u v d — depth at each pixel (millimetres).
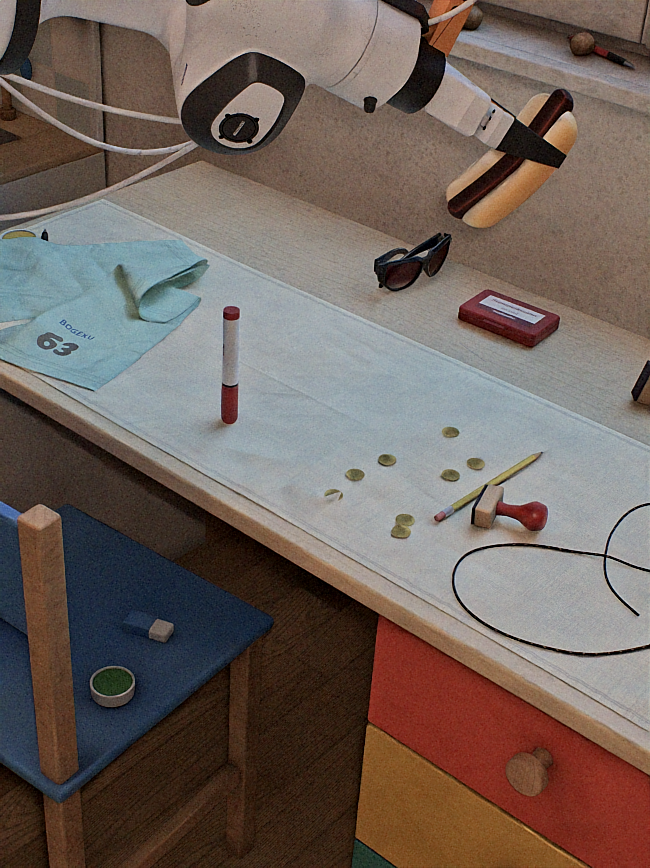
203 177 1943
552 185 1779
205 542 2356
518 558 1214
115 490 2094
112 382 1435
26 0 949
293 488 1284
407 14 1037
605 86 1636
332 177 2042
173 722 1982
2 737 1373
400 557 1205
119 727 1395
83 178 2357
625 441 1395
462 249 1927
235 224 1808
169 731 1966
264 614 1561
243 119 1030
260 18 972
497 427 1403
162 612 1553
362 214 2031
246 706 1610
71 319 1530
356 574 1182
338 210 2062
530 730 1144
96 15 1074
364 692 2059
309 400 1427
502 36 1776
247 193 1902
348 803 1869
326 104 1990
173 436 1352
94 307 1554
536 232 1828
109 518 2111
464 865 1287
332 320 1587
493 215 1163
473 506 1244
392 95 1046
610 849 1136
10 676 1449
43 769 1329
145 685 1450
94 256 1690
